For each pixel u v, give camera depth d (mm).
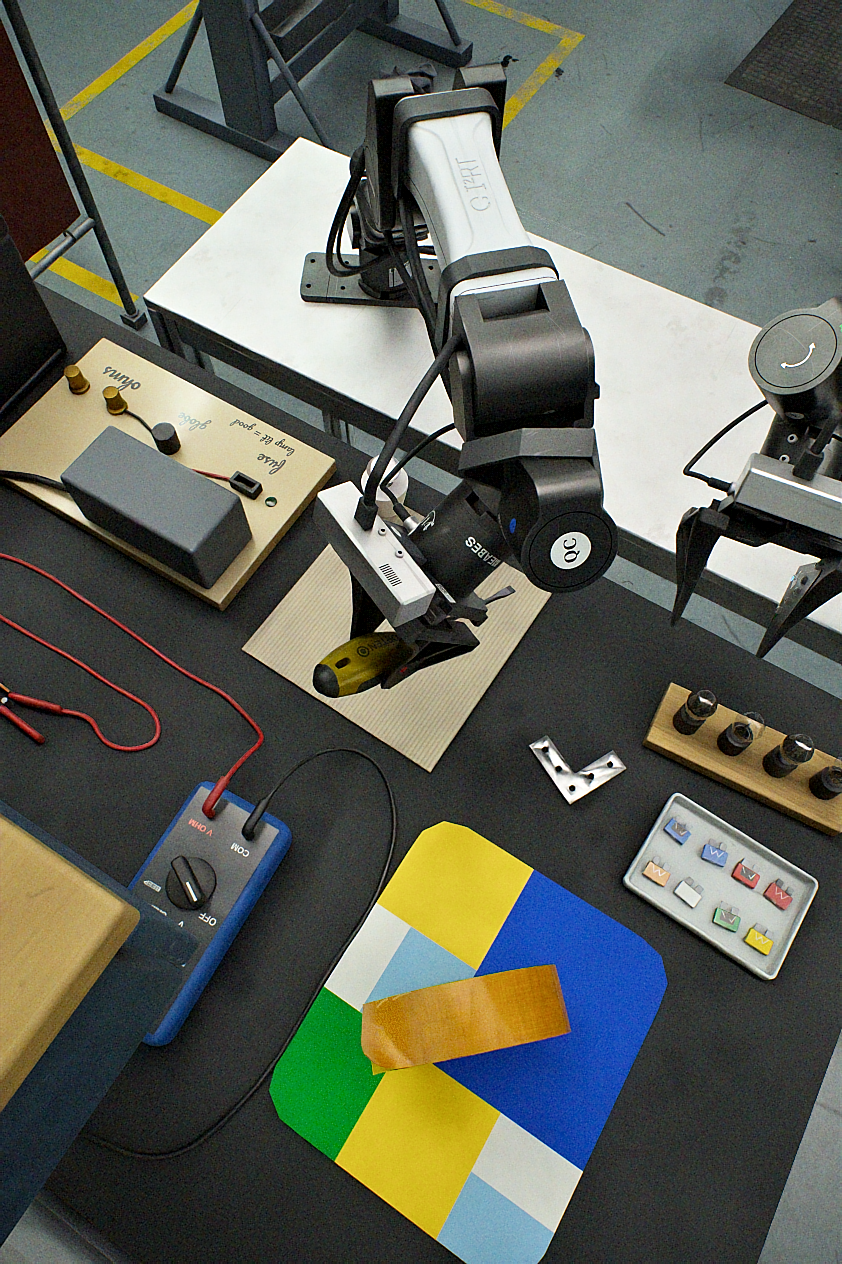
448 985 555
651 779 748
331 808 734
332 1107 637
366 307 1015
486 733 764
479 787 743
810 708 777
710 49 2645
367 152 661
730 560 873
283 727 765
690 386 968
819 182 2395
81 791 739
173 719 767
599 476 515
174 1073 648
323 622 805
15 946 254
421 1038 550
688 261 2263
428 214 583
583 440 485
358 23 2478
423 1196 615
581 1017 665
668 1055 656
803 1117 640
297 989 674
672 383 970
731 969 683
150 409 892
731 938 690
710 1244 606
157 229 2297
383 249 955
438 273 1026
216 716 769
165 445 854
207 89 2545
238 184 2374
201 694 778
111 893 268
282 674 782
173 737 760
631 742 762
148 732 762
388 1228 608
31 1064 255
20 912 258
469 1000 550
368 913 695
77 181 1794
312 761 752
